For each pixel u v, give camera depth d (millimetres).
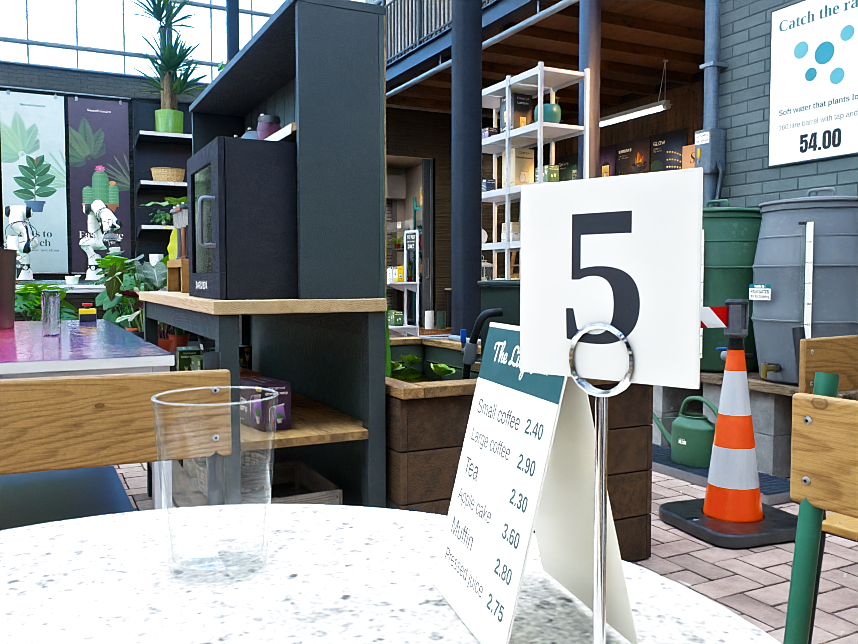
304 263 2024
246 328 3421
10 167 8072
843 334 3293
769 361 3509
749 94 4270
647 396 2504
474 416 442
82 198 8390
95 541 530
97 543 526
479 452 424
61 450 914
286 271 2044
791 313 3376
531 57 7790
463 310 4517
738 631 395
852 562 2509
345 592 440
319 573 469
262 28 2250
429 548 515
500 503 386
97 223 7233
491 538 387
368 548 514
